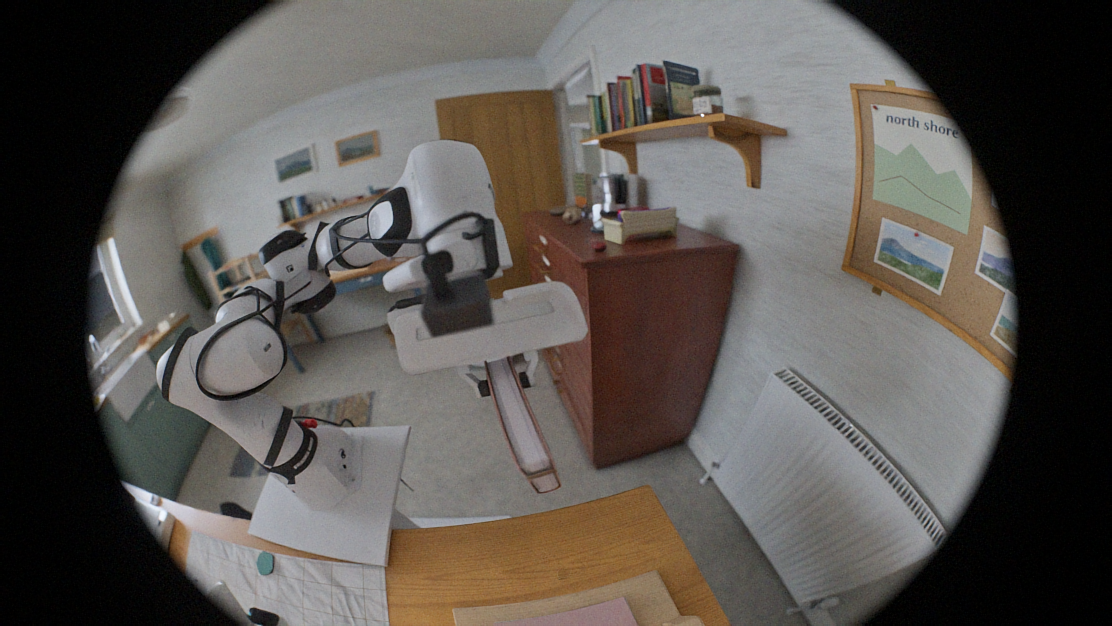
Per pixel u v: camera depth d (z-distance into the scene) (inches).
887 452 14.62
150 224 41.78
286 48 22.60
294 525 13.53
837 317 20.57
